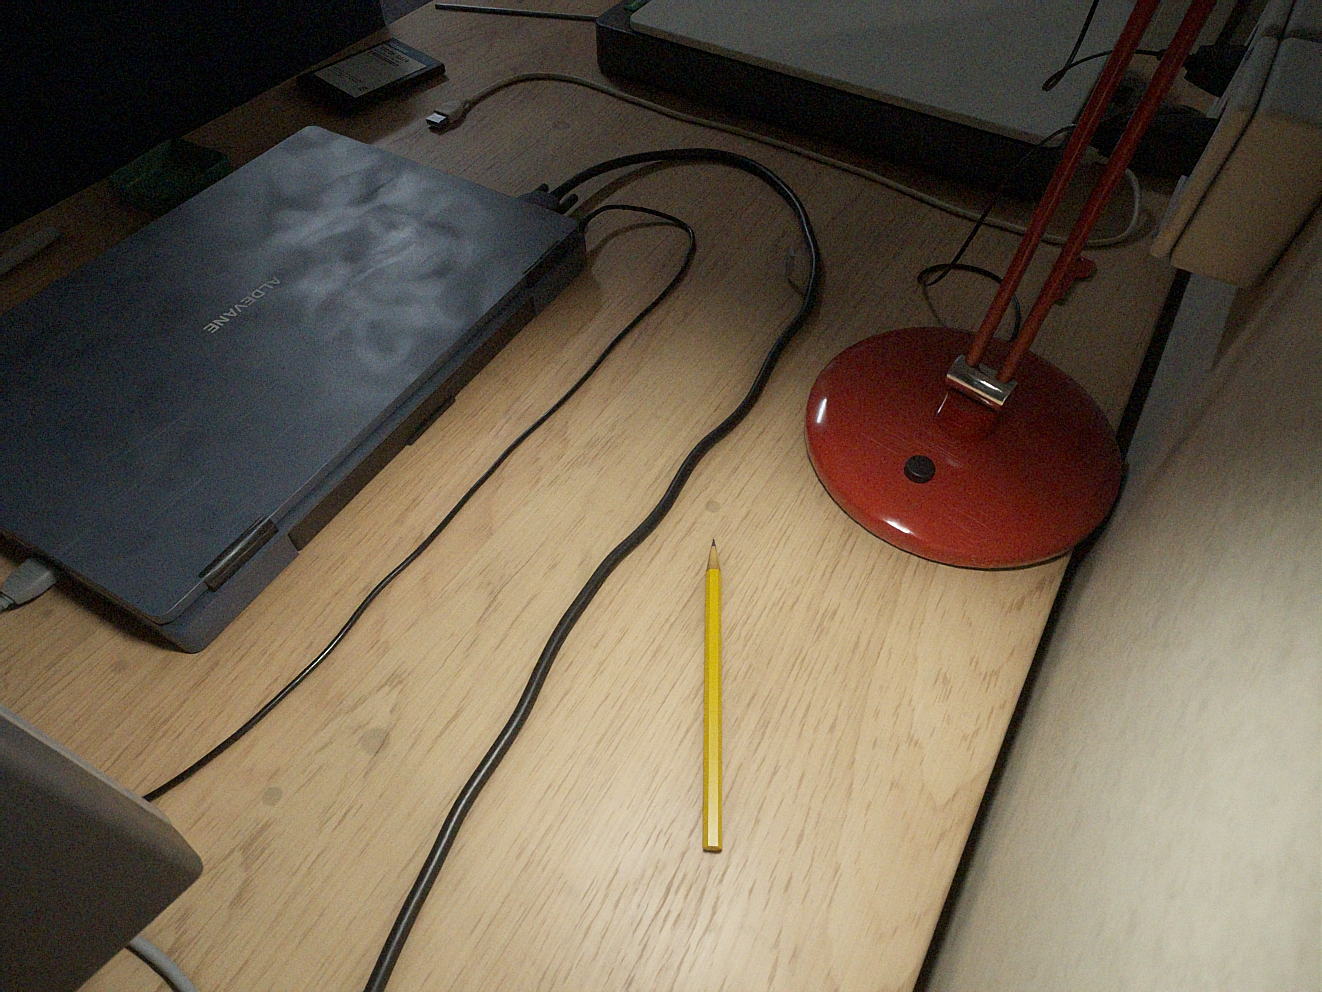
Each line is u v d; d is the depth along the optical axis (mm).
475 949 314
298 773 353
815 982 310
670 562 421
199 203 546
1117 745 252
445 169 632
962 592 413
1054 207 369
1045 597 412
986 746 365
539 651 390
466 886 328
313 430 428
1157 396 476
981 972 277
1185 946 159
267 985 307
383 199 553
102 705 370
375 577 413
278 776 353
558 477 453
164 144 618
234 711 370
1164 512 332
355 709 371
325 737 363
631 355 512
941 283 559
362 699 374
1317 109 315
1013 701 379
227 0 677
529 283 512
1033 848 286
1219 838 166
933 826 344
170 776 352
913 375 475
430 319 482
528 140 659
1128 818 216
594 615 402
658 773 356
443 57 739
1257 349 315
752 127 677
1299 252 325
